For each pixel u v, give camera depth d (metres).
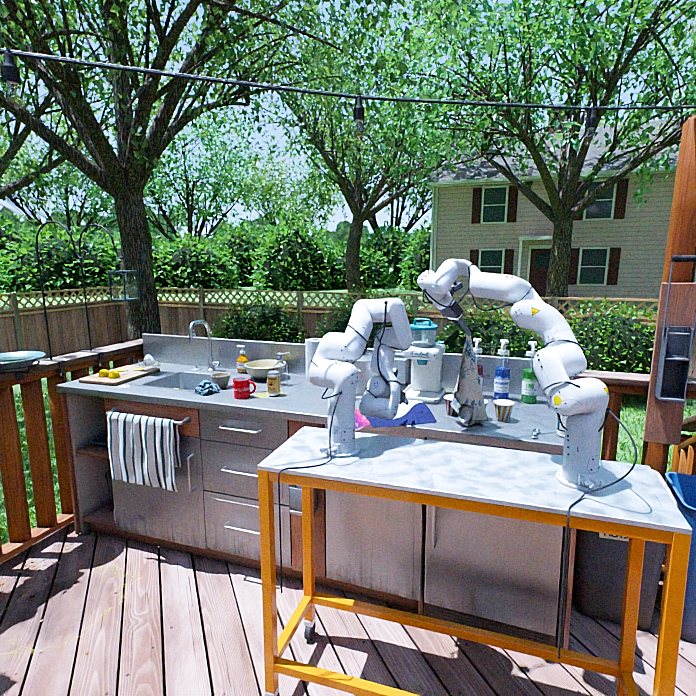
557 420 1.887
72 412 2.725
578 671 1.930
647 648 2.047
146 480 2.491
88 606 2.287
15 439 2.558
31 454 2.709
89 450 2.750
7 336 8.903
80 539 2.815
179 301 10.514
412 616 1.911
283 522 2.327
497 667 1.941
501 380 2.318
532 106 1.823
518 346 7.279
